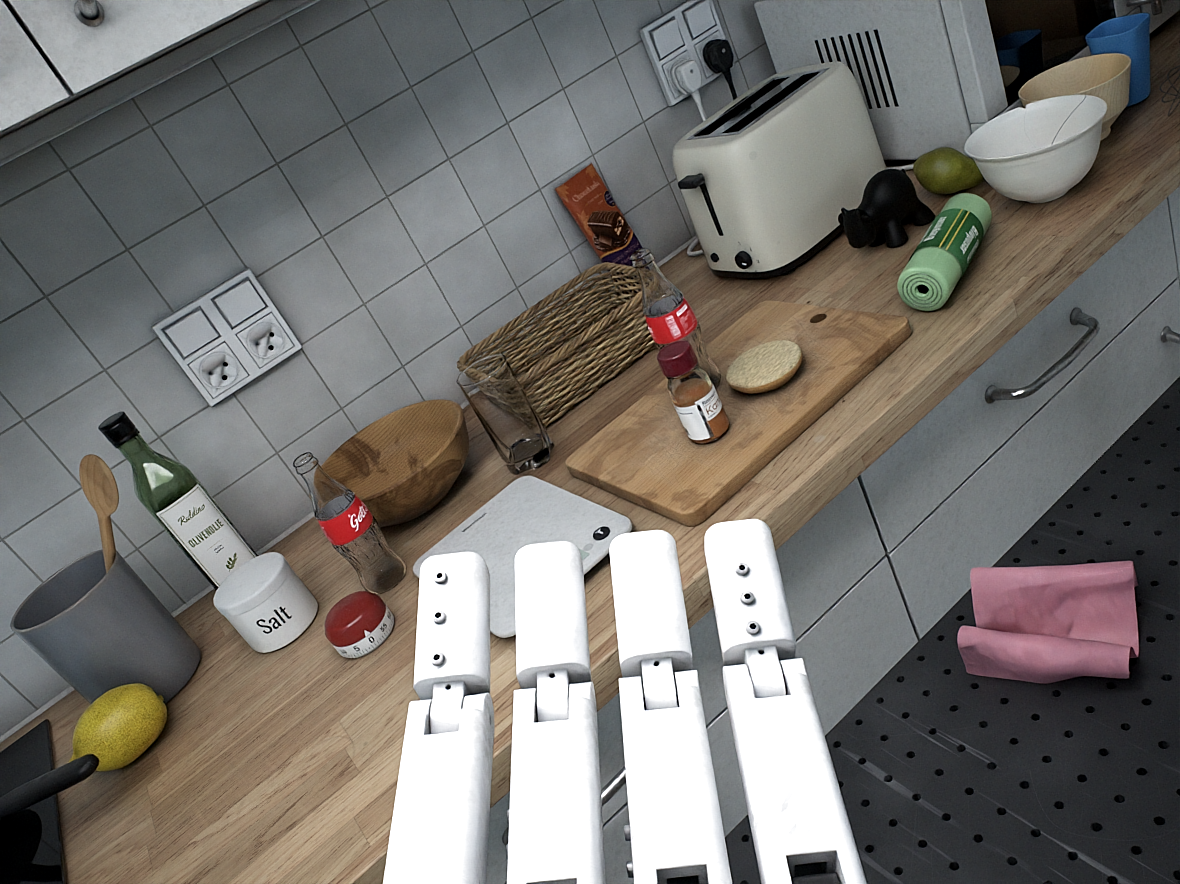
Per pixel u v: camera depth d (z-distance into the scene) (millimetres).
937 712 722
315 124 1172
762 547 193
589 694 178
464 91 1261
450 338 1328
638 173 1429
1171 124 1149
